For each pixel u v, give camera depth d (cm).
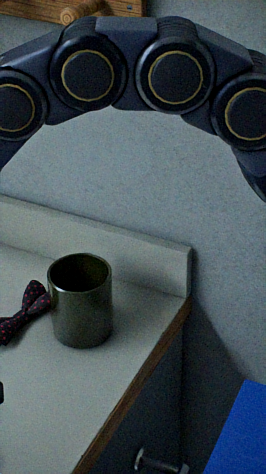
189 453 131.5
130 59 50.9
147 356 101.4
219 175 98.6
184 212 104.3
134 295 110.9
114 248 110.8
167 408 115.7
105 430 92.9
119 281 113.5
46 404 95.1
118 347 102.7
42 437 91.1
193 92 51.2
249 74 50.9
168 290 110.5
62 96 51.7
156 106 51.9
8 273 115.4
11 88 51.4
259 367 113.5
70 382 97.9
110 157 104.9
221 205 101.0
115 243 110.2
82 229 111.6
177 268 107.5
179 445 127.4
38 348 102.8
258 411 98.2
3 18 100.5
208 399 122.1
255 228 100.5
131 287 112.4
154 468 106.9
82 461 88.6
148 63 50.6
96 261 102.8
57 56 50.5
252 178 55.1
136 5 89.0
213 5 86.8
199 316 113.4
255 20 85.6
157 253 107.7
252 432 95.6
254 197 98.1
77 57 50.3
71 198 112.1
